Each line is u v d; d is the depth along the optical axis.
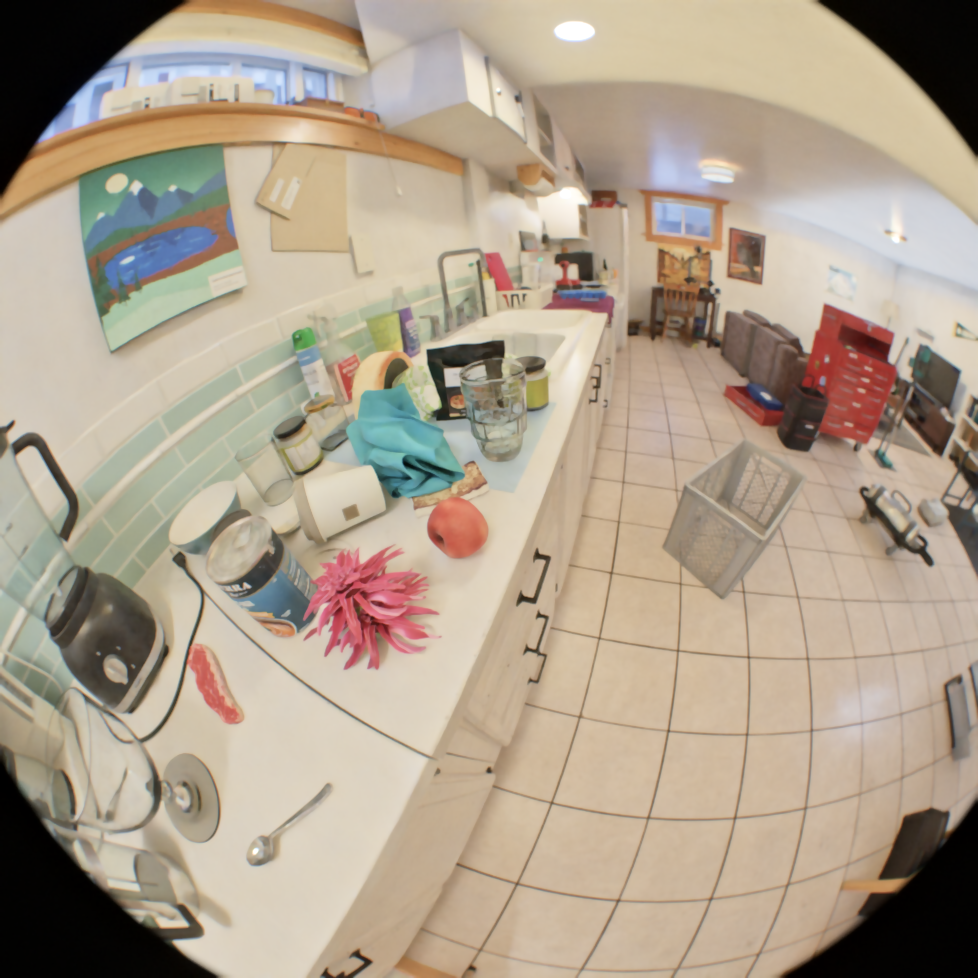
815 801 0.342
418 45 0.327
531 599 0.486
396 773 0.182
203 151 0.209
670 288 3.342
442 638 0.284
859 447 1.660
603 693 0.933
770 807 0.420
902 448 1.630
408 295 0.982
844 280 2.348
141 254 0.220
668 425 2.211
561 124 1.266
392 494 0.455
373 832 0.137
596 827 0.563
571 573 1.355
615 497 1.691
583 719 0.871
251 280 0.477
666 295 3.439
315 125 0.390
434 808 0.292
